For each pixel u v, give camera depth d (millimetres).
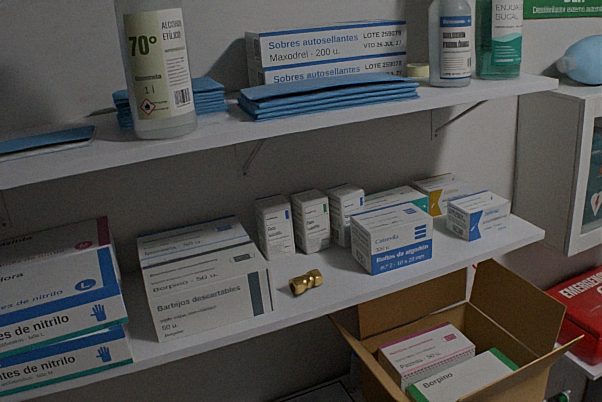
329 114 697
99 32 778
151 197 901
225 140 643
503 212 977
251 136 656
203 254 811
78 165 571
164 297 699
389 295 1088
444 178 1116
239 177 959
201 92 741
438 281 1141
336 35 827
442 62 811
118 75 813
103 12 771
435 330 1128
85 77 790
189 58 857
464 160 1199
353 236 915
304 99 695
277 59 801
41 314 598
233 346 1074
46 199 818
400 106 742
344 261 922
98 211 865
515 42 849
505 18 830
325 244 966
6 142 662
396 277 860
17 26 718
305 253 959
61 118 791
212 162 932
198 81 791
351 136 1044
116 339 654
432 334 1115
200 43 857
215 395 1093
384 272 878
